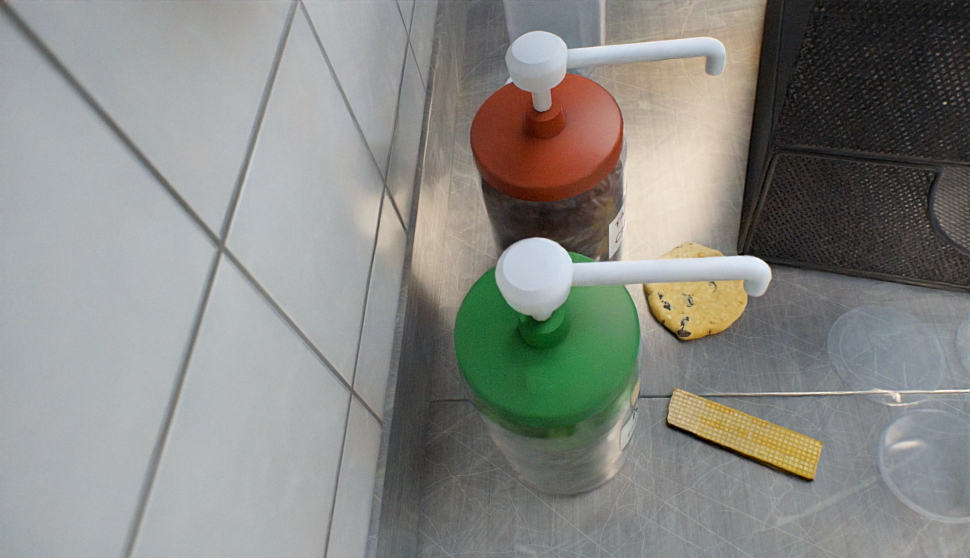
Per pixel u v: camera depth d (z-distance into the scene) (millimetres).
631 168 617
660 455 478
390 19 484
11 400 158
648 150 625
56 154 175
